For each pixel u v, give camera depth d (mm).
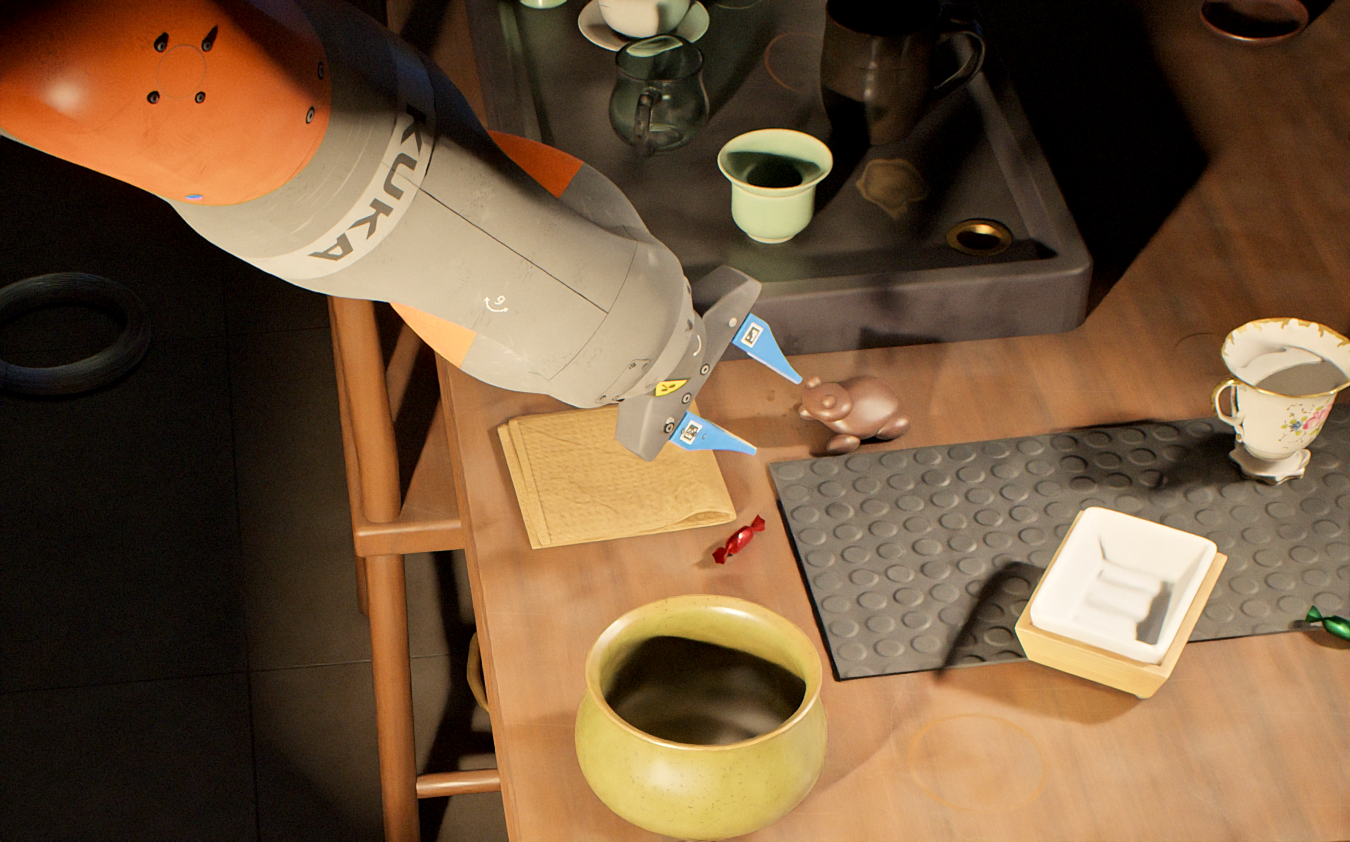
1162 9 2360
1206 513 1888
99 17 1183
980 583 1848
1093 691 1774
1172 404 1979
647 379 1640
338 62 1319
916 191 2111
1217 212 2144
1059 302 2024
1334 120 2228
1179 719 1753
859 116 2131
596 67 2257
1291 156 2194
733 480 1940
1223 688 1771
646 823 1667
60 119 1209
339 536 3054
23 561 3048
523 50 2281
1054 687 1778
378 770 2793
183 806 2769
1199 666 1786
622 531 1900
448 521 2344
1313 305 2054
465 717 2842
